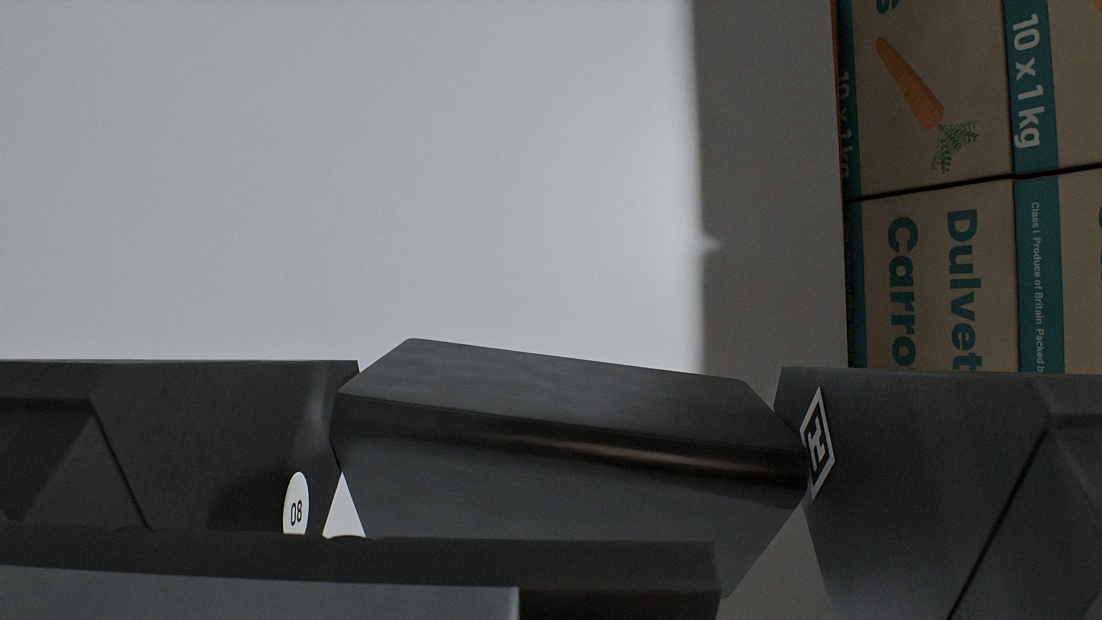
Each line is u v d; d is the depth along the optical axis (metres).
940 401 0.091
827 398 0.133
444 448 0.139
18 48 0.401
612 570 0.054
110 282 0.423
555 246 0.552
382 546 0.056
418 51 0.507
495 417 0.140
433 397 0.144
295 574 0.054
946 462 0.089
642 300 0.585
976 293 0.674
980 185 0.667
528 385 0.162
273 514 0.116
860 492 0.116
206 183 0.447
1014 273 0.644
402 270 0.501
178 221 0.440
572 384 0.168
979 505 0.082
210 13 0.447
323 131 0.478
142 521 0.079
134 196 0.429
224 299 0.451
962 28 0.673
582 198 0.562
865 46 0.768
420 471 0.146
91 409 0.070
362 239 0.489
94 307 0.419
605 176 0.571
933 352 0.715
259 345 0.460
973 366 0.679
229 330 0.452
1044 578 0.070
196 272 0.444
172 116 0.438
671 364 0.596
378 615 0.051
